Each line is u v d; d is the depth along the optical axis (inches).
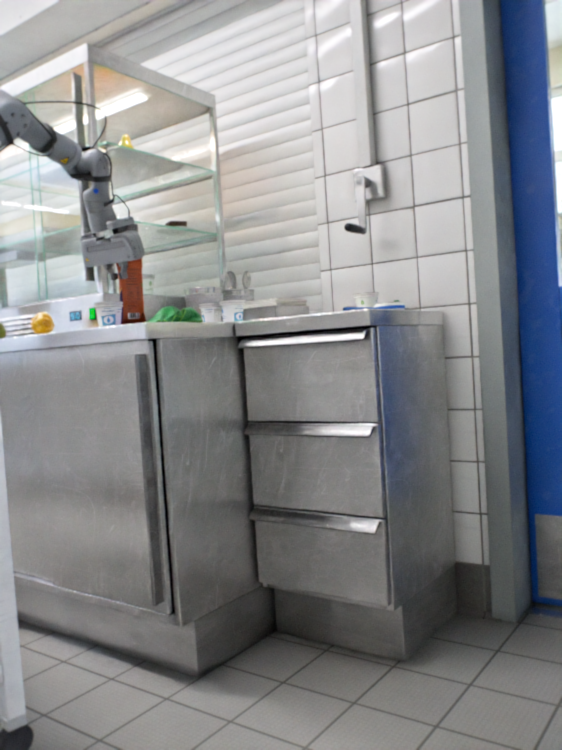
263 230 96.16
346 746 53.16
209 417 68.76
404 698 59.94
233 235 99.44
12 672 53.60
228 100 98.50
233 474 71.54
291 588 72.19
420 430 71.30
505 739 52.62
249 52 95.62
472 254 74.96
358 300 77.72
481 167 73.42
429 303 78.28
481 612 76.85
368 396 64.28
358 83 80.02
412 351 70.31
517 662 65.19
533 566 78.78
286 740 54.53
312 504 68.85
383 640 68.12
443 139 76.05
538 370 77.10
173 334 64.85
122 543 67.49
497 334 73.58
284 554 71.36
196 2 100.83
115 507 67.76
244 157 97.35
